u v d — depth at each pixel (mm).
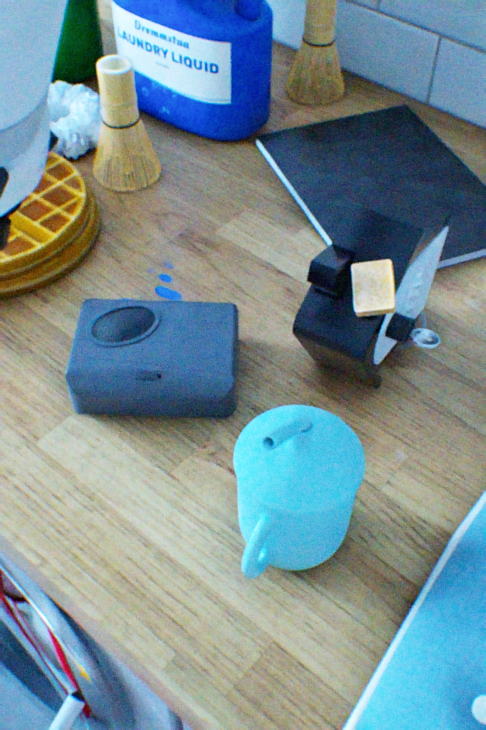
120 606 482
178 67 766
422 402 592
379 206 579
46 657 803
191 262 688
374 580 497
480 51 787
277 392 595
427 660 432
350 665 462
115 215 728
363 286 509
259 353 620
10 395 588
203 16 721
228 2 734
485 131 833
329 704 447
